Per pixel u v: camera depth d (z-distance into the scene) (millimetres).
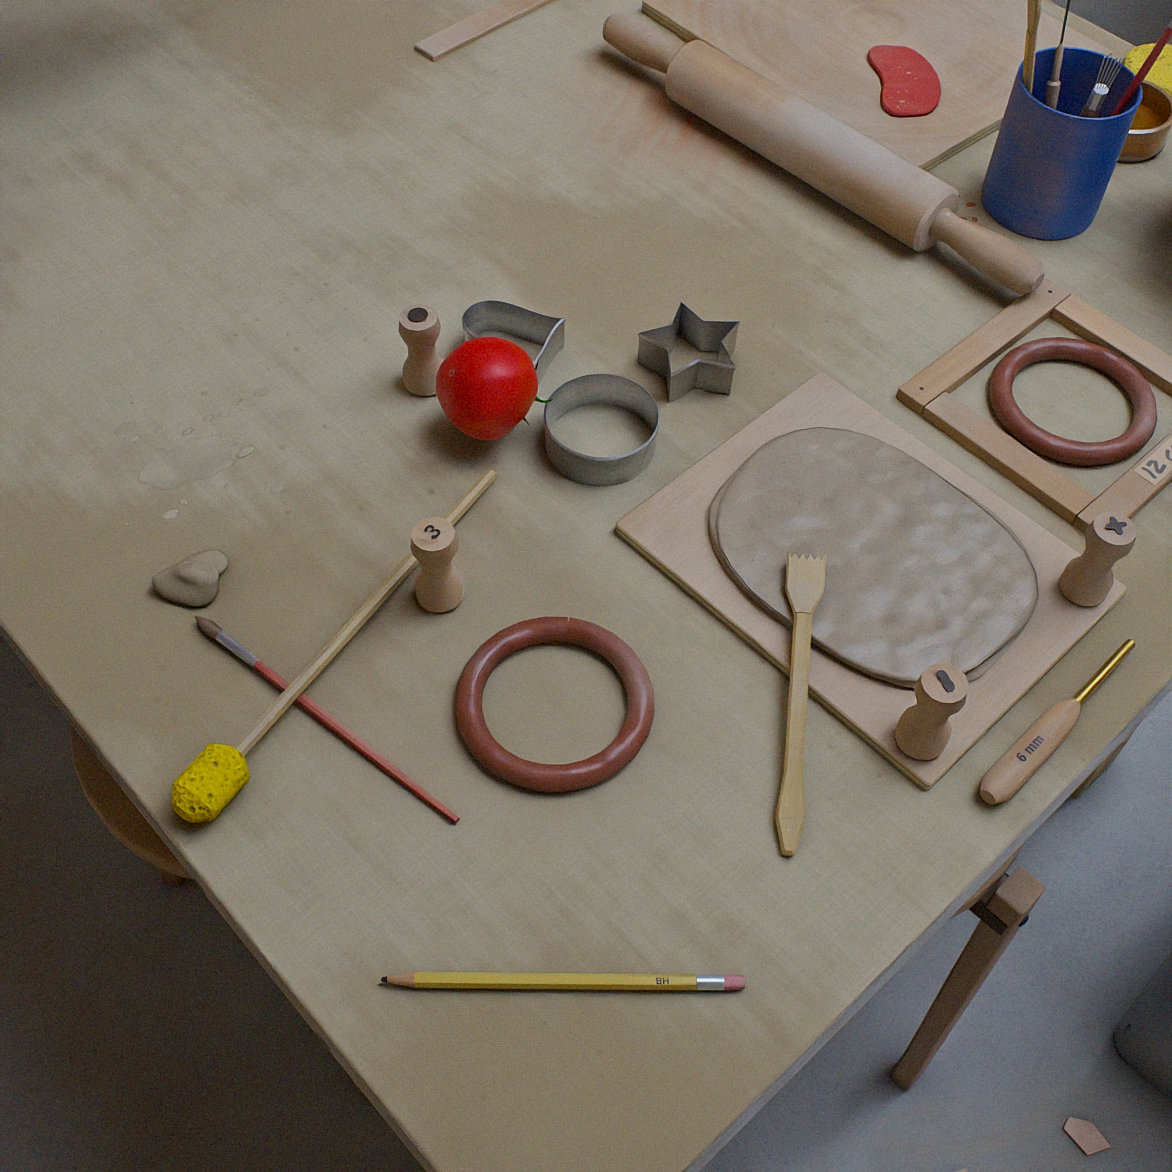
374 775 720
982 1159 1352
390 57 1102
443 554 738
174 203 989
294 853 693
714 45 1102
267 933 667
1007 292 951
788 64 1088
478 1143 612
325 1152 1343
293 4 1145
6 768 1585
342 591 789
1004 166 964
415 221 982
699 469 838
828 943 670
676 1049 638
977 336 911
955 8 1143
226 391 880
